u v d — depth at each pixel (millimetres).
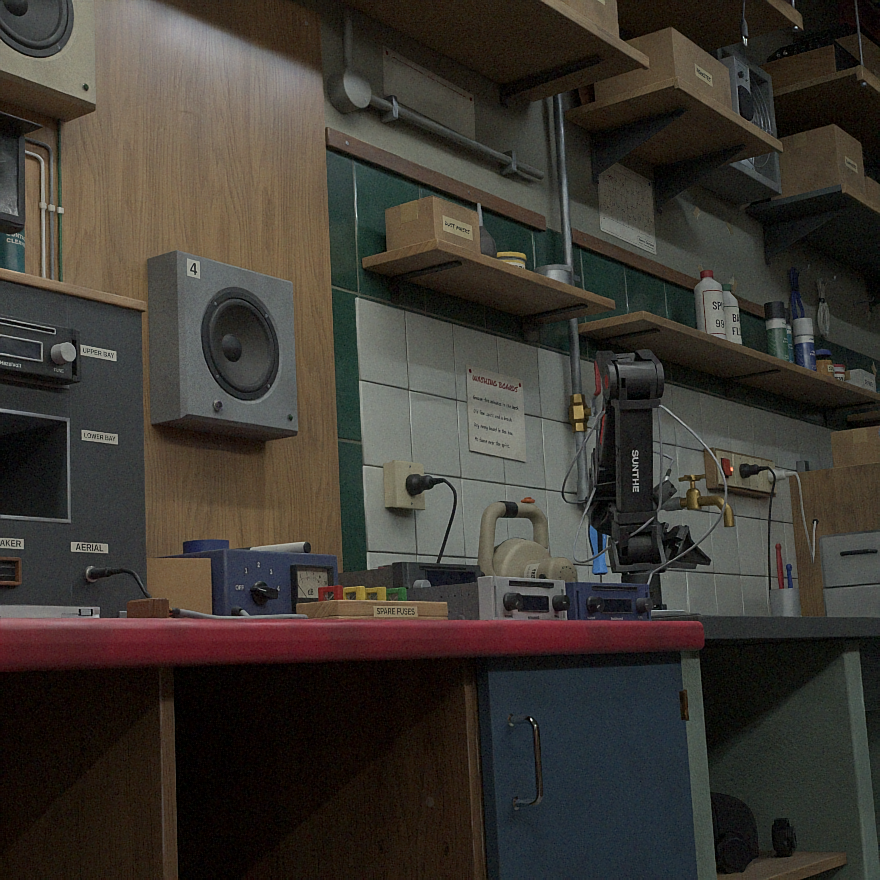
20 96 2020
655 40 3263
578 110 3327
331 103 2662
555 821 1807
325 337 2526
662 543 2546
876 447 3990
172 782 1344
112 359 1620
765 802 2802
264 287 2310
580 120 3363
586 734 1892
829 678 2753
